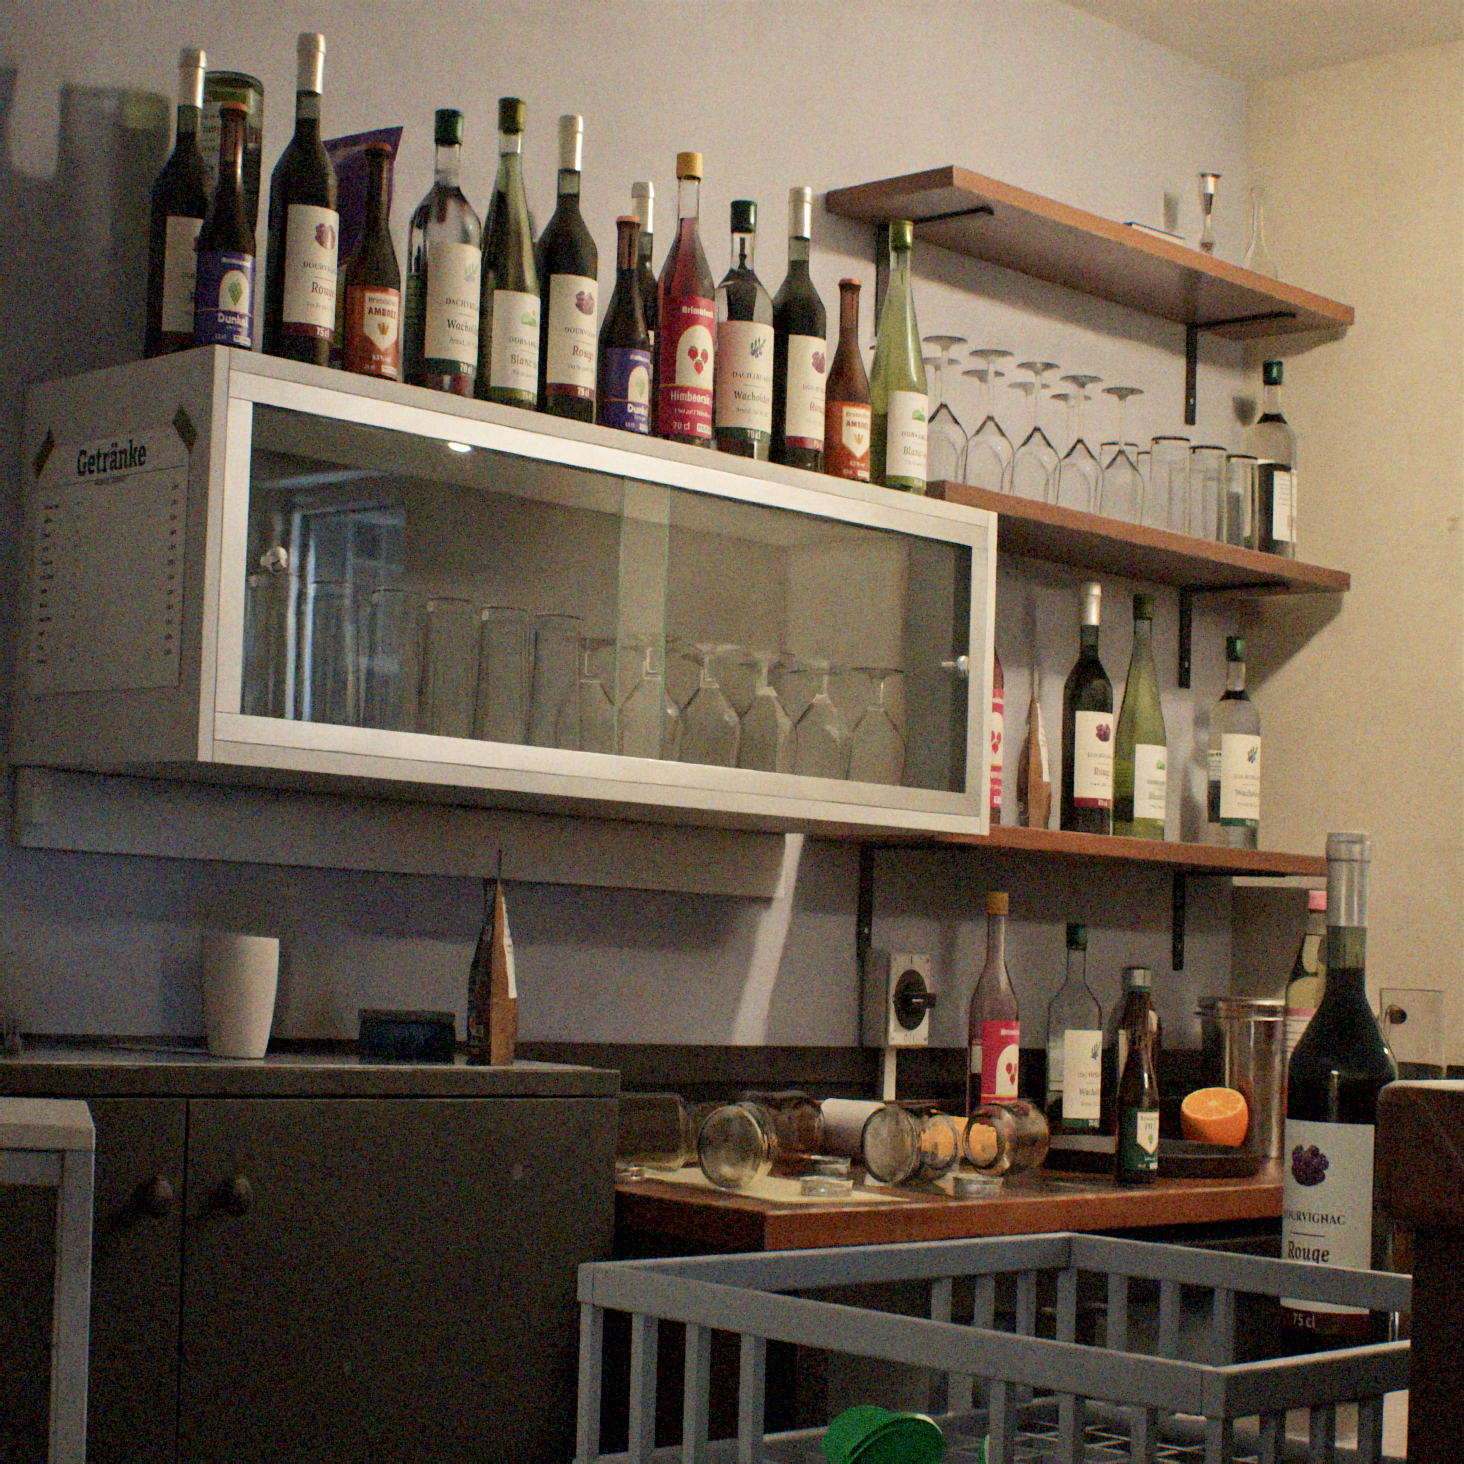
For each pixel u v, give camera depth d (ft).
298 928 10.814
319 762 9.393
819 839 12.744
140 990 10.308
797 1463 4.935
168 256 9.882
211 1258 9.158
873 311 13.152
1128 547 13.403
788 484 10.983
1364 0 13.852
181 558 9.176
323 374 9.421
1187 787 14.828
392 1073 9.693
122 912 10.258
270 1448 9.309
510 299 10.292
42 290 10.046
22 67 9.991
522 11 11.660
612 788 10.317
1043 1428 5.358
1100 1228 11.338
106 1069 8.888
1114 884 14.378
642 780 10.420
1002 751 13.017
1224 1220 11.943
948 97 13.549
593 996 11.875
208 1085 9.161
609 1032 11.936
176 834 10.352
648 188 11.541
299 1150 9.413
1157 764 13.766
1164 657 14.700
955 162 13.578
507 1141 10.051
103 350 10.226
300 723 9.338
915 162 13.374
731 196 12.506
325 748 9.409
